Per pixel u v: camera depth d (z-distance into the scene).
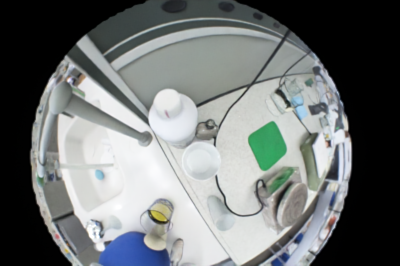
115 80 0.106
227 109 0.367
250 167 0.359
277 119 0.366
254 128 0.364
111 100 0.371
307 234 0.531
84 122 0.448
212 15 0.055
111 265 0.136
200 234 0.349
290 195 0.226
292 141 0.363
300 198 0.225
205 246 0.347
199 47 0.124
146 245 0.271
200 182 0.357
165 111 0.137
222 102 0.368
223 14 0.051
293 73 0.362
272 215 0.258
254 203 0.354
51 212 0.415
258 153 0.356
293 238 1.067
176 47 0.110
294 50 0.118
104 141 0.520
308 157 0.308
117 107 0.369
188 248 0.347
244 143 0.362
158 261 0.235
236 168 0.359
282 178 0.289
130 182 0.356
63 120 0.371
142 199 0.355
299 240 0.889
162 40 0.085
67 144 0.403
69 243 0.459
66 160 0.371
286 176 0.280
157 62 0.125
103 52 0.055
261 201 0.294
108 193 0.552
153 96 0.203
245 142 0.362
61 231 0.448
